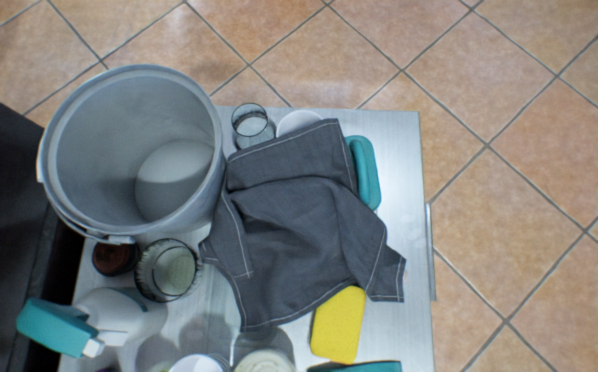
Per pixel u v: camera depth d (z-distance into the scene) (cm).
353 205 53.9
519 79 156.7
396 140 66.3
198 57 162.1
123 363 56.2
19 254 51.2
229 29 166.2
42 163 44.6
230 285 58.7
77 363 56.3
